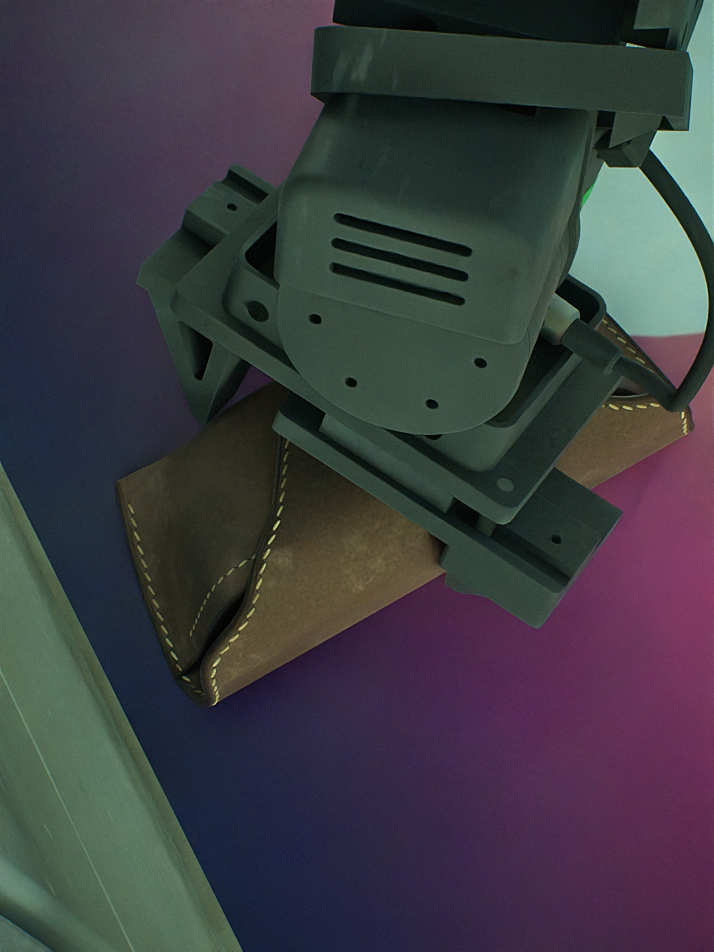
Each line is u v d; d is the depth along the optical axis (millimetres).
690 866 714
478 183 533
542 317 571
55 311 778
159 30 805
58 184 791
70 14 809
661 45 562
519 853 718
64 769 1032
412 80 543
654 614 736
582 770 724
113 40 805
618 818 719
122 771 1422
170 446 762
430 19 556
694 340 761
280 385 731
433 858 719
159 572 744
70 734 1164
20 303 780
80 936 804
